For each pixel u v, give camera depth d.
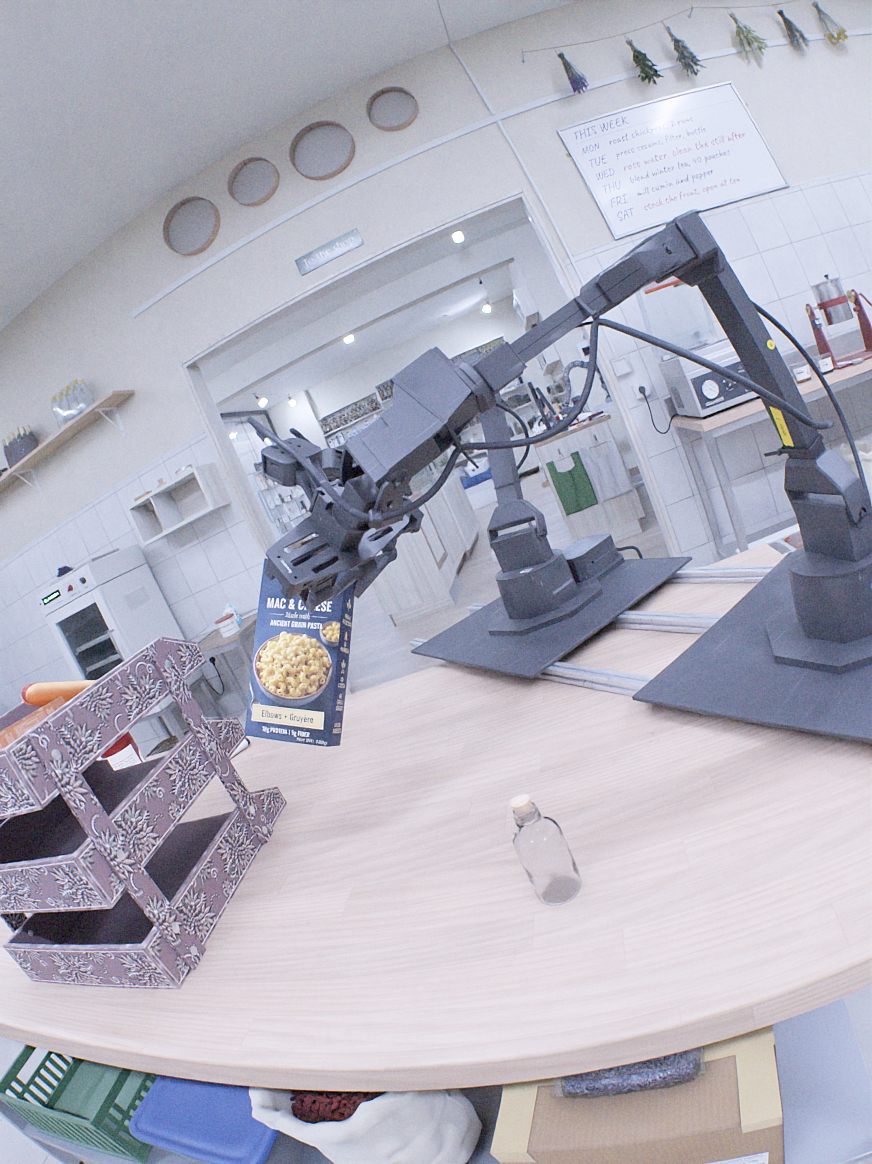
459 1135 0.673
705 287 0.506
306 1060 0.371
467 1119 0.710
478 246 6.614
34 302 3.187
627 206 2.548
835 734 0.434
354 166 2.707
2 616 3.888
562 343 6.781
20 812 0.460
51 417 3.378
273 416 11.925
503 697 0.876
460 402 0.479
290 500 10.867
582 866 0.480
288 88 2.380
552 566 1.017
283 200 2.812
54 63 1.450
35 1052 1.447
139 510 3.285
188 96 2.099
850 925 0.289
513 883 0.497
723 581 0.891
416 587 4.975
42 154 1.942
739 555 0.966
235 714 3.703
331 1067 0.359
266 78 2.221
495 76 2.447
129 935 0.604
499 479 1.070
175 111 2.167
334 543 0.571
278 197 2.810
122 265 3.039
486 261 6.652
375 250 2.824
